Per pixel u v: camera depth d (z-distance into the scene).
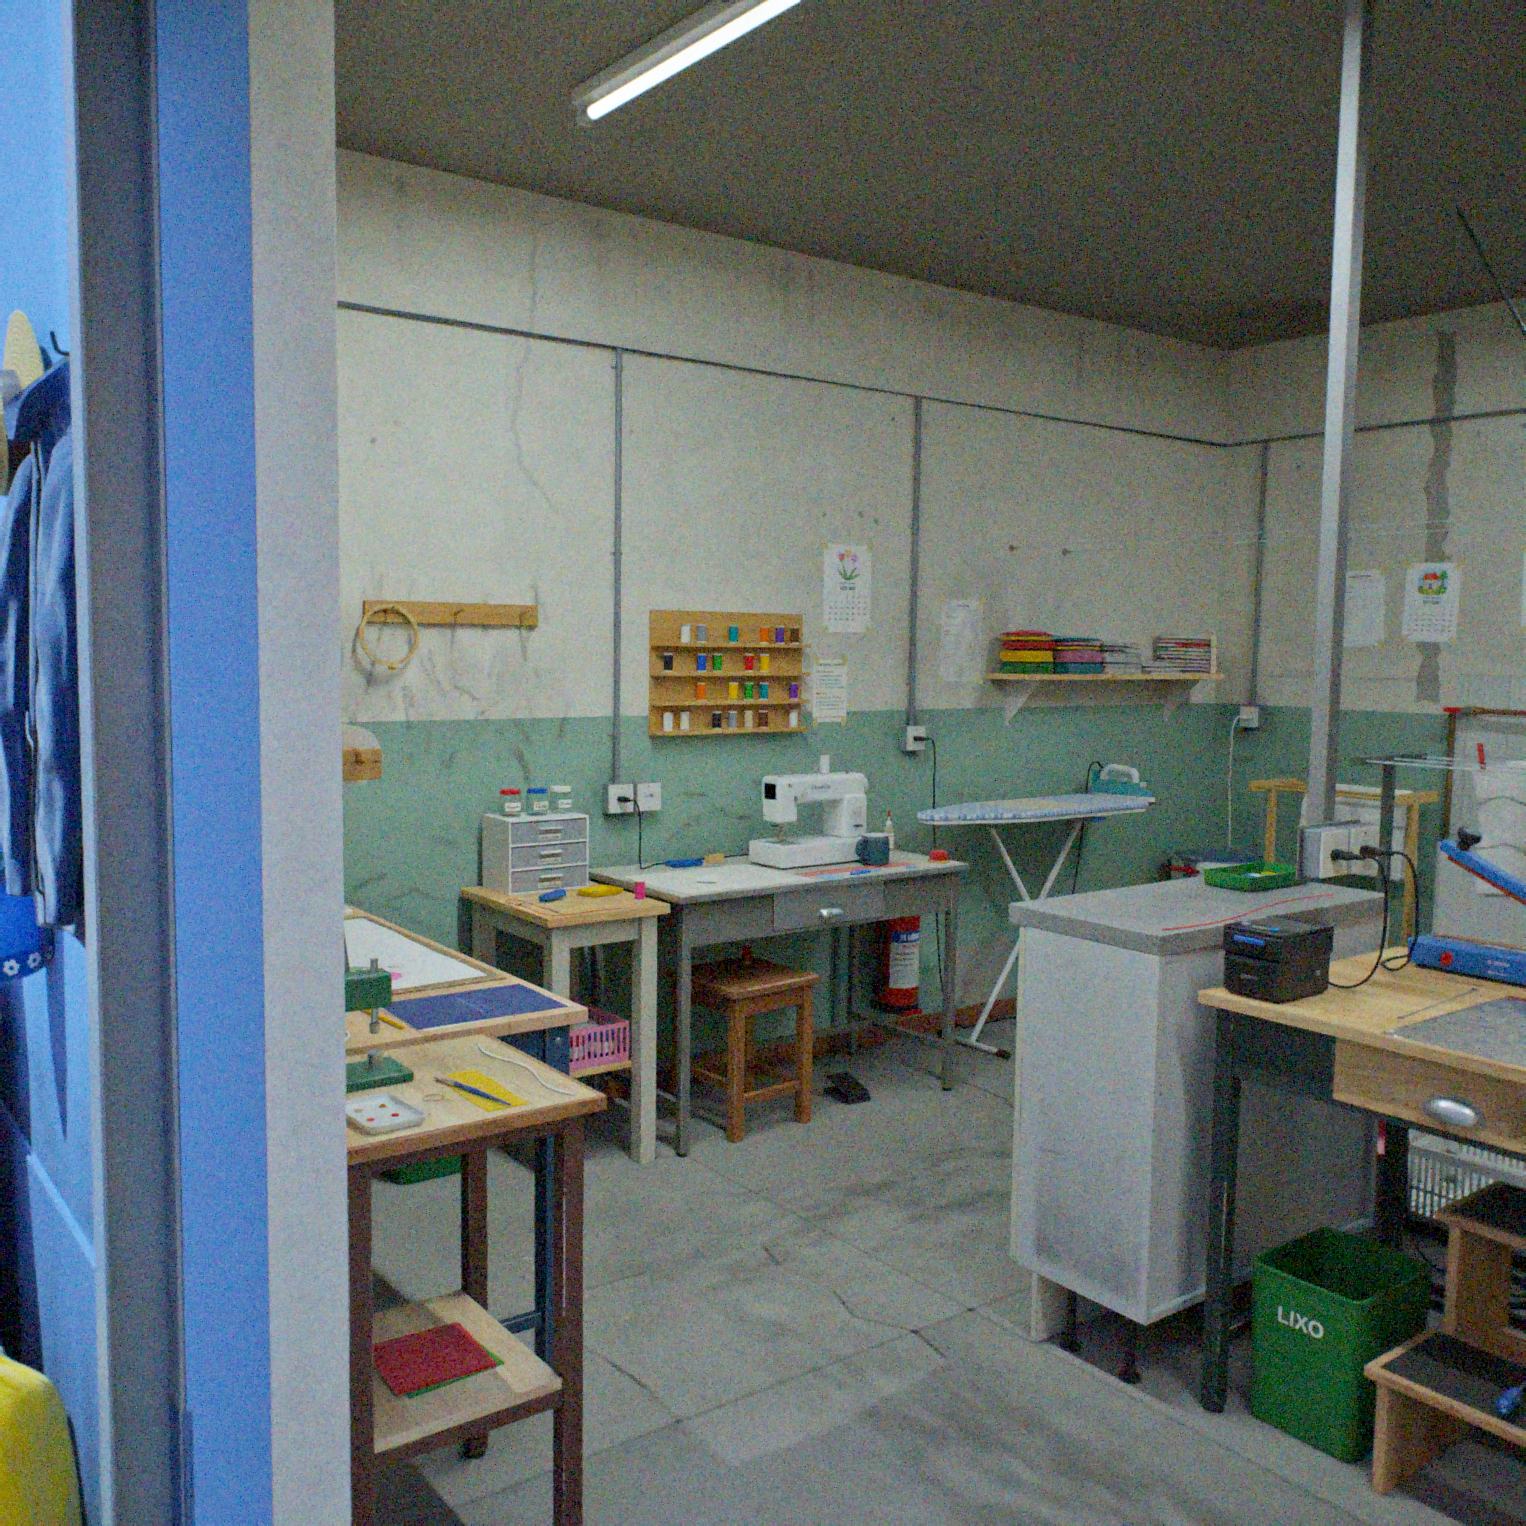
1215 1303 2.610
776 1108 4.313
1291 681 5.788
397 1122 1.954
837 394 4.704
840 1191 3.665
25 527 1.859
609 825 4.298
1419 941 2.788
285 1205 1.734
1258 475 5.873
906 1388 2.697
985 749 5.259
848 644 4.817
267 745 1.678
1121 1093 2.673
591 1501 2.328
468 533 3.946
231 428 1.625
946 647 5.096
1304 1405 2.525
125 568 1.613
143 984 1.660
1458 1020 2.401
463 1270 2.427
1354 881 5.599
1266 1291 2.574
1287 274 4.739
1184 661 5.676
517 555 4.042
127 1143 1.663
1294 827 5.803
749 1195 3.630
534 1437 2.513
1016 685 5.263
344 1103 1.770
